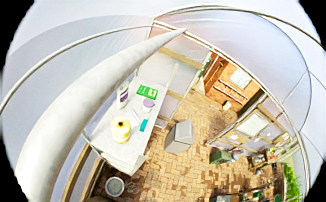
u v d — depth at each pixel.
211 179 1.921
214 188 1.766
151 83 1.240
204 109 3.534
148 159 1.885
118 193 1.083
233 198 1.595
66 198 0.311
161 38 0.206
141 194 1.370
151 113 0.952
